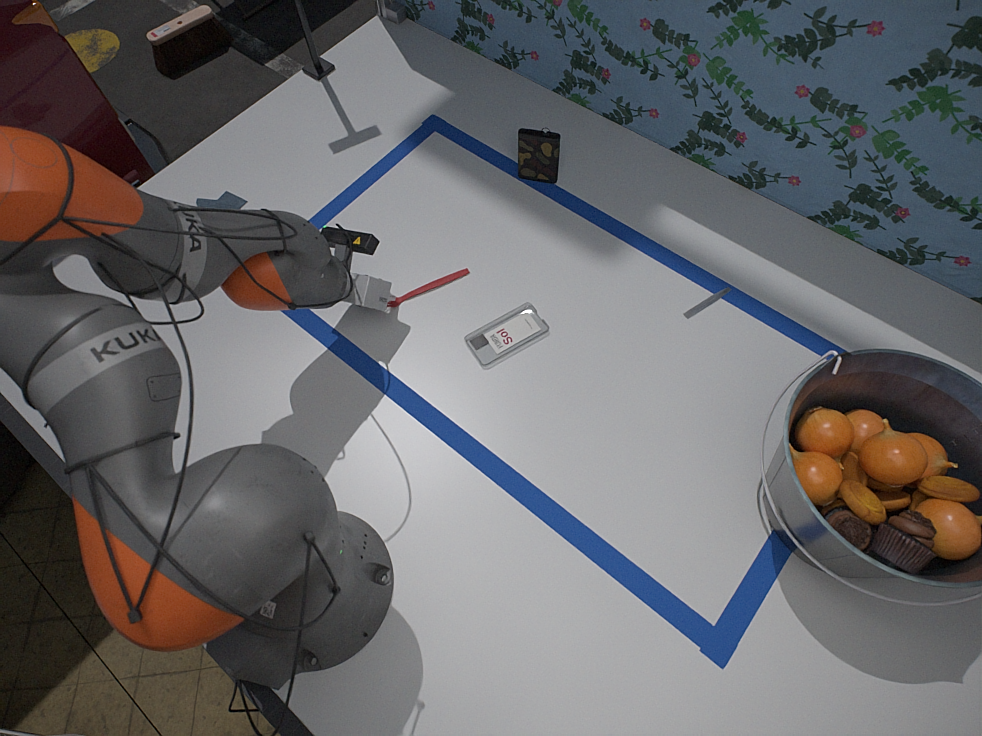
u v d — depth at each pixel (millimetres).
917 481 917
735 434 1103
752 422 1113
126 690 1656
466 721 912
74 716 1623
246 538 623
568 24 1375
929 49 967
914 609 958
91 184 672
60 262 1353
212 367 1213
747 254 1287
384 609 976
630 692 921
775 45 1114
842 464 951
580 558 1014
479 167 1436
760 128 1249
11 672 1679
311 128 1521
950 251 1174
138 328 668
